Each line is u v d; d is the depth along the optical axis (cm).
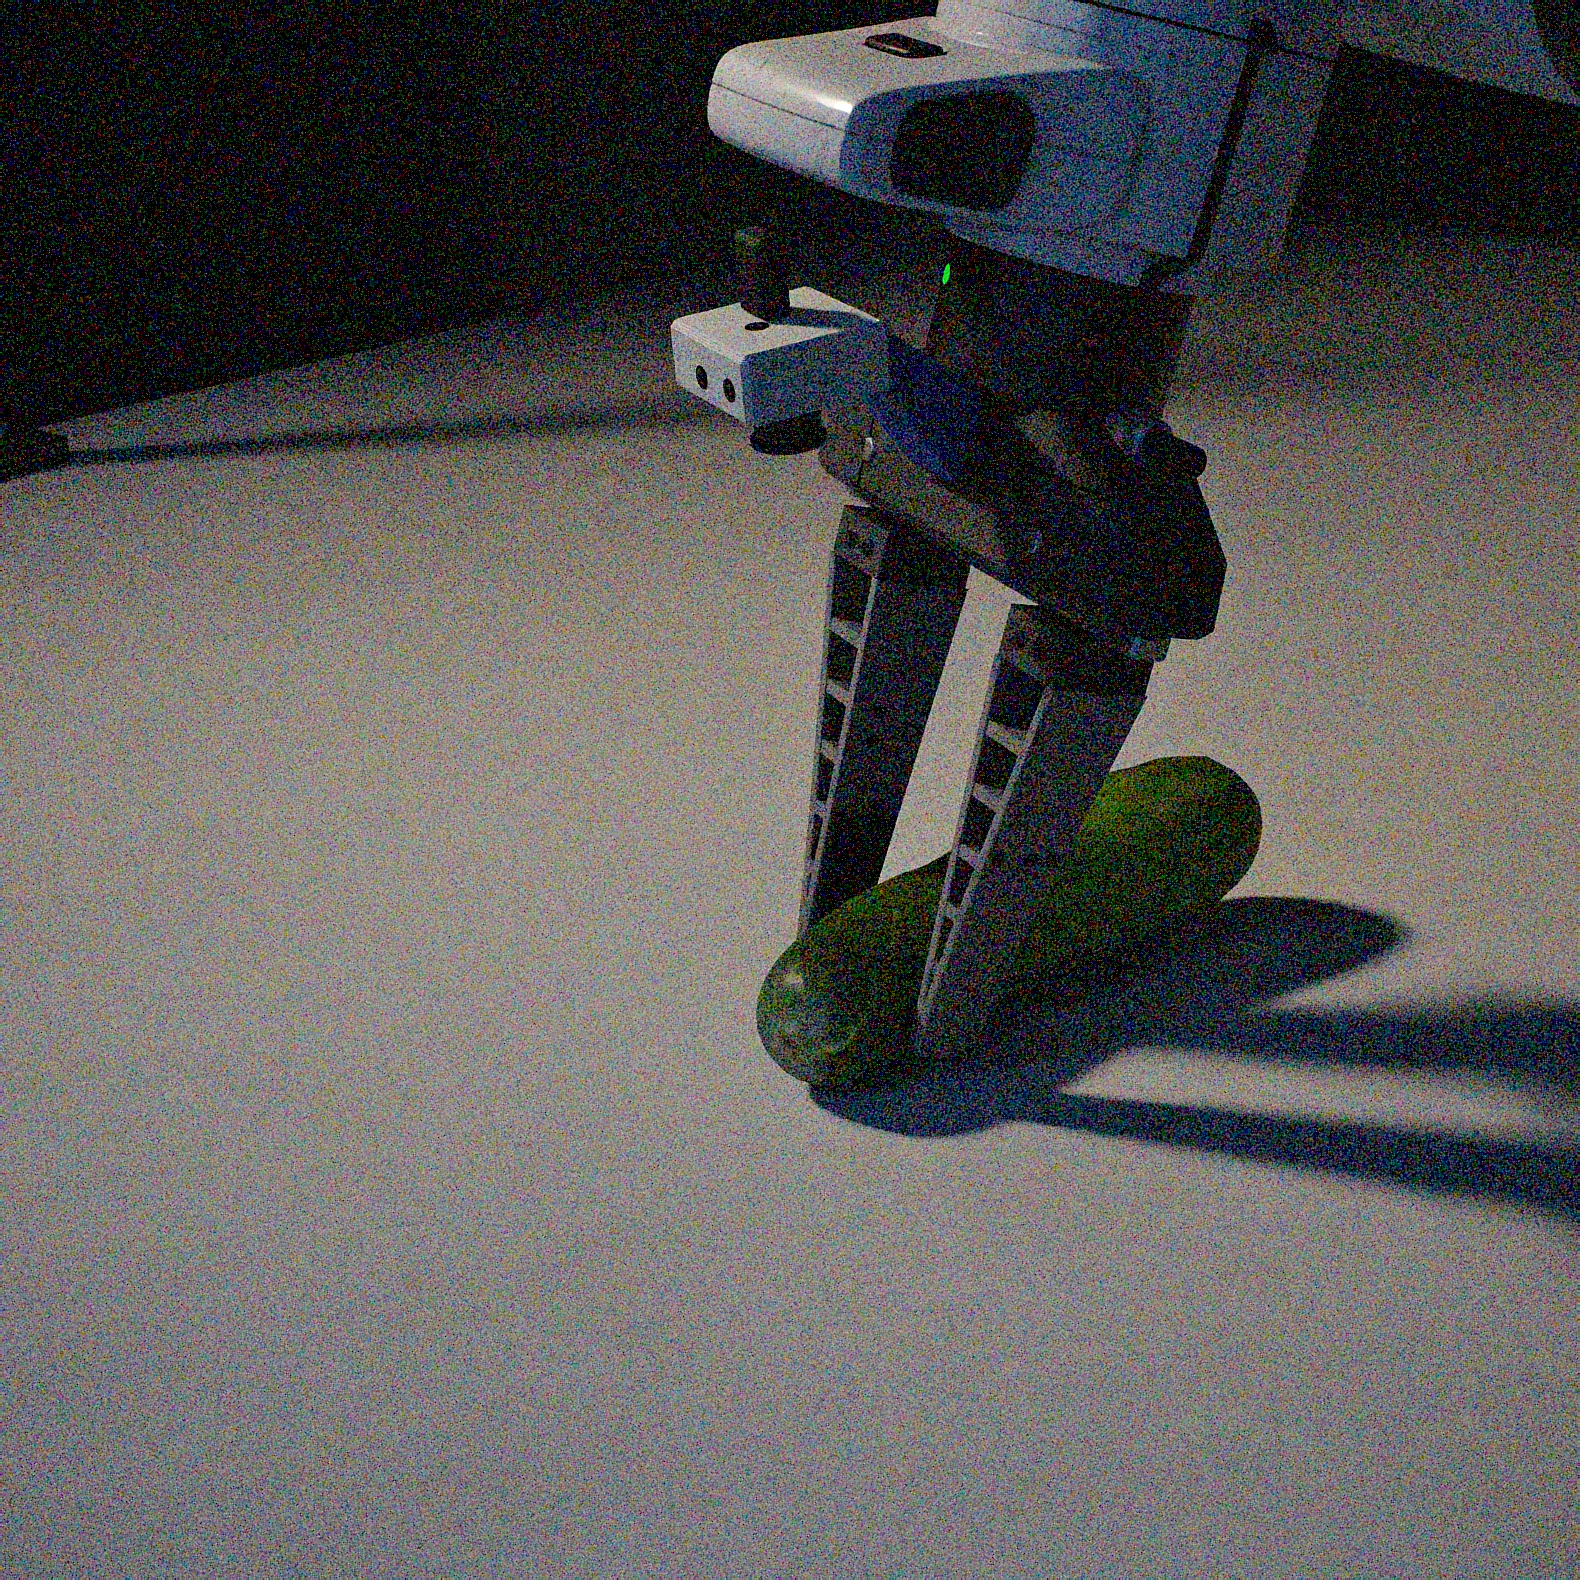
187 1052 68.7
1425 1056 66.6
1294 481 113.8
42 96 250.9
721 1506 51.0
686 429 124.7
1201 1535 49.8
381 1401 54.4
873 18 318.1
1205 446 119.3
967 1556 49.4
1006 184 56.1
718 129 58.8
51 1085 67.3
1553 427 120.6
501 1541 50.2
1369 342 136.7
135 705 92.6
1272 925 73.8
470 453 121.9
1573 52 57.1
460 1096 66.1
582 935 74.5
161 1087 67.0
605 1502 51.2
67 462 122.4
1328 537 106.4
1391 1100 64.6
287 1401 54.5
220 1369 55.6
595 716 90.3
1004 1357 55.2
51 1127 65.3
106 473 120.5
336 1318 57.2
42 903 77.5
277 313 278.4
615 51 298.6
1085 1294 57.3
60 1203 62.0
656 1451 52.6
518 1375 55.1
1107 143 56.4
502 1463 52.4
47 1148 64.3
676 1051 68.0
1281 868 77.2
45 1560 50.1
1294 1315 56.3
